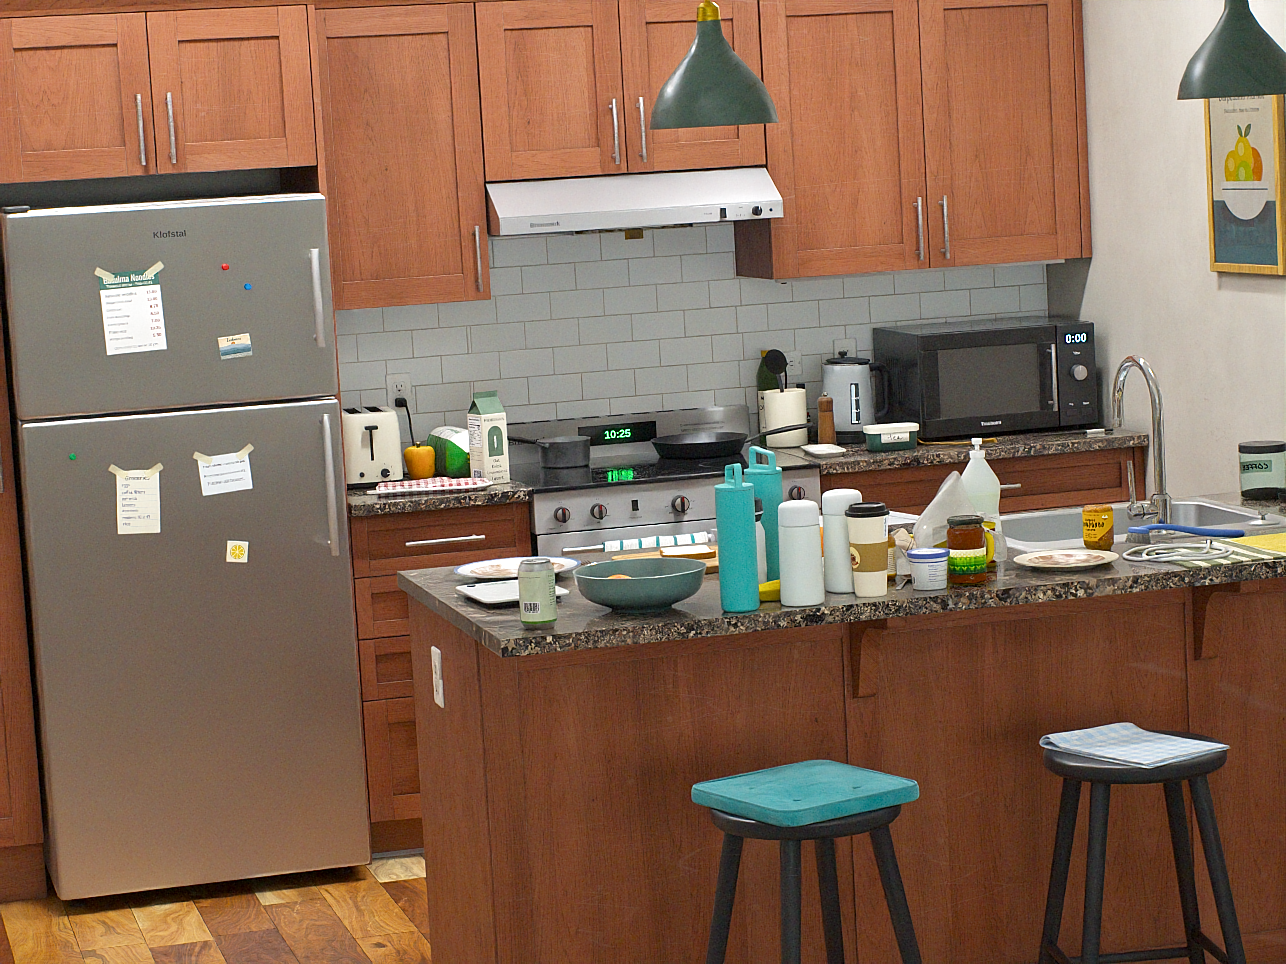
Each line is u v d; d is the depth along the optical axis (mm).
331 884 7356
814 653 5773
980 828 5902
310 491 7241
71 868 7172
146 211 7072
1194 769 5273
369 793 7515
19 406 7048
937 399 8024
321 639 7283
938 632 5838
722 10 7863
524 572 5374
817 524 5479
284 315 7184
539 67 7754
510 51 7729
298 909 7134
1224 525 6183
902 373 8156
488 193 7722
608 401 8211
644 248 8197
